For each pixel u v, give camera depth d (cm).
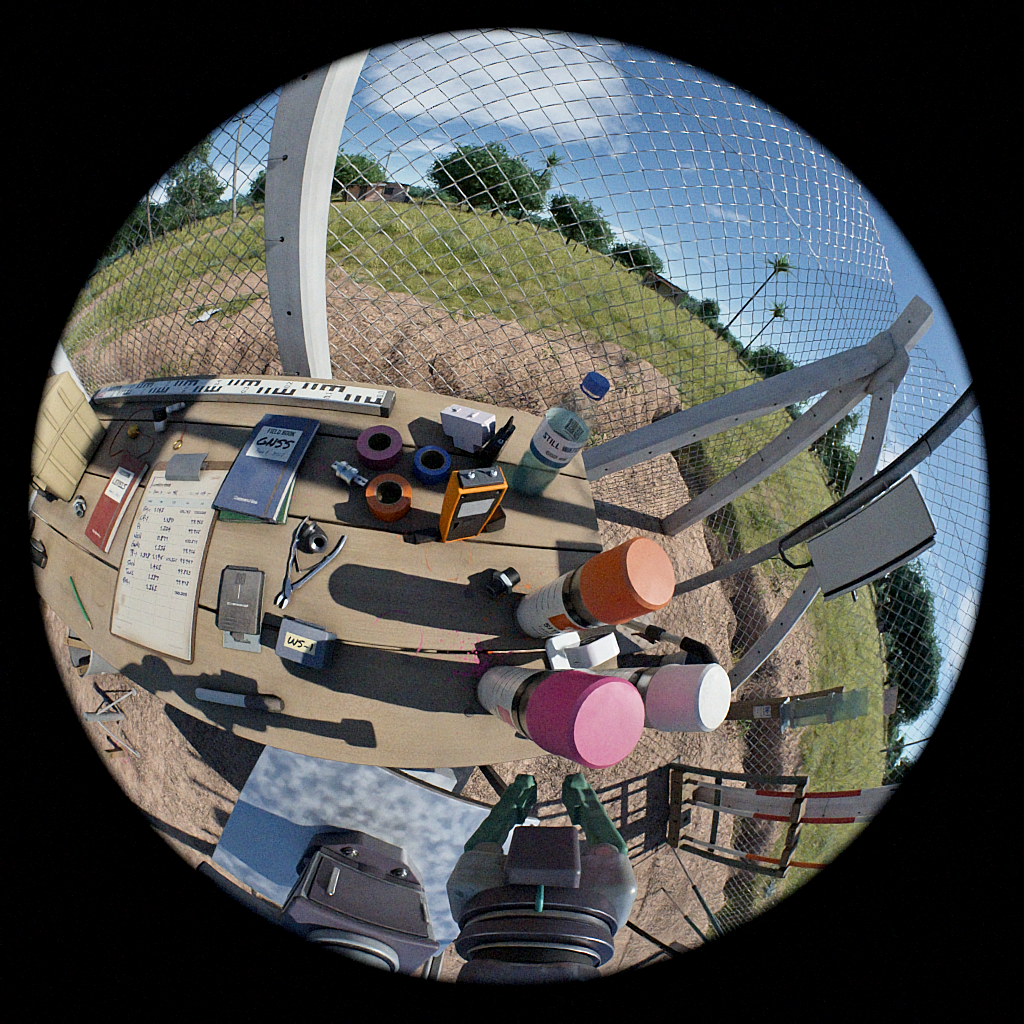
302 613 26.7
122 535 15.3
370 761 20.7
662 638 52.5
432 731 25.3
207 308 132.3
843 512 37.9
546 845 6.0
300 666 21.6
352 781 26.9
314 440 38.4
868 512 26.7
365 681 25.8
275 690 20.6
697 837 62.7
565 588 24.7
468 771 64.0
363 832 21.2
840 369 46.9
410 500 37.1
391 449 39.5
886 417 37.5
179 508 23.0
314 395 39.6
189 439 28.1
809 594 72.7
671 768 89.1
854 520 30.3
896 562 18.2
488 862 5.8
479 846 7.6
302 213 23.8
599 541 47.9
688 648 44.6
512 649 34.0
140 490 19.7
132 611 12.6
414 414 48.1
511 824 10.6
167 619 16.2
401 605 32.0
